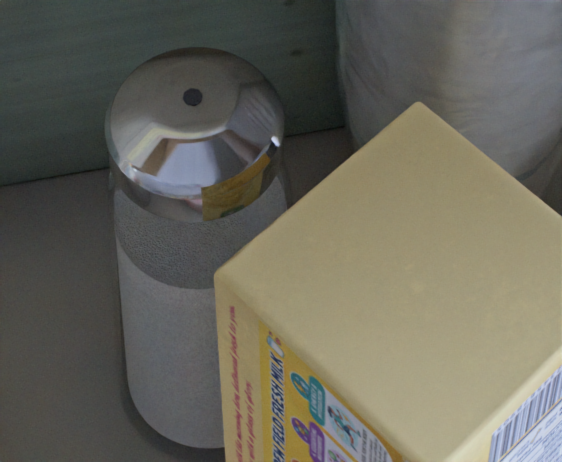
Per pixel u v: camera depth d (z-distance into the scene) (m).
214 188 0.481
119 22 0.595
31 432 0.584
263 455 0.479
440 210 0.448
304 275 0.436
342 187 0.453
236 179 0.482
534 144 0.532
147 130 0.486
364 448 0.422
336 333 0.426
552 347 0.423
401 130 0.464
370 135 0.546
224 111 0.487
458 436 0.408
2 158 0.633
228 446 0.497
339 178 0.455
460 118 0.514
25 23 0.586
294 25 0.613
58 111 0.621
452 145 0.461
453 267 0.437
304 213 0.448
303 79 0.635
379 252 0.440
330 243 0.442
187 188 0.480
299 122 0.652
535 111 0.520
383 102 0.525
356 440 0.423
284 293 0.433
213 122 0.485
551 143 0.546
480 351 0.422
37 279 0.621
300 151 0.655
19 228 0.635
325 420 0.431
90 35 0.596
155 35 0.603
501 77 0.502
